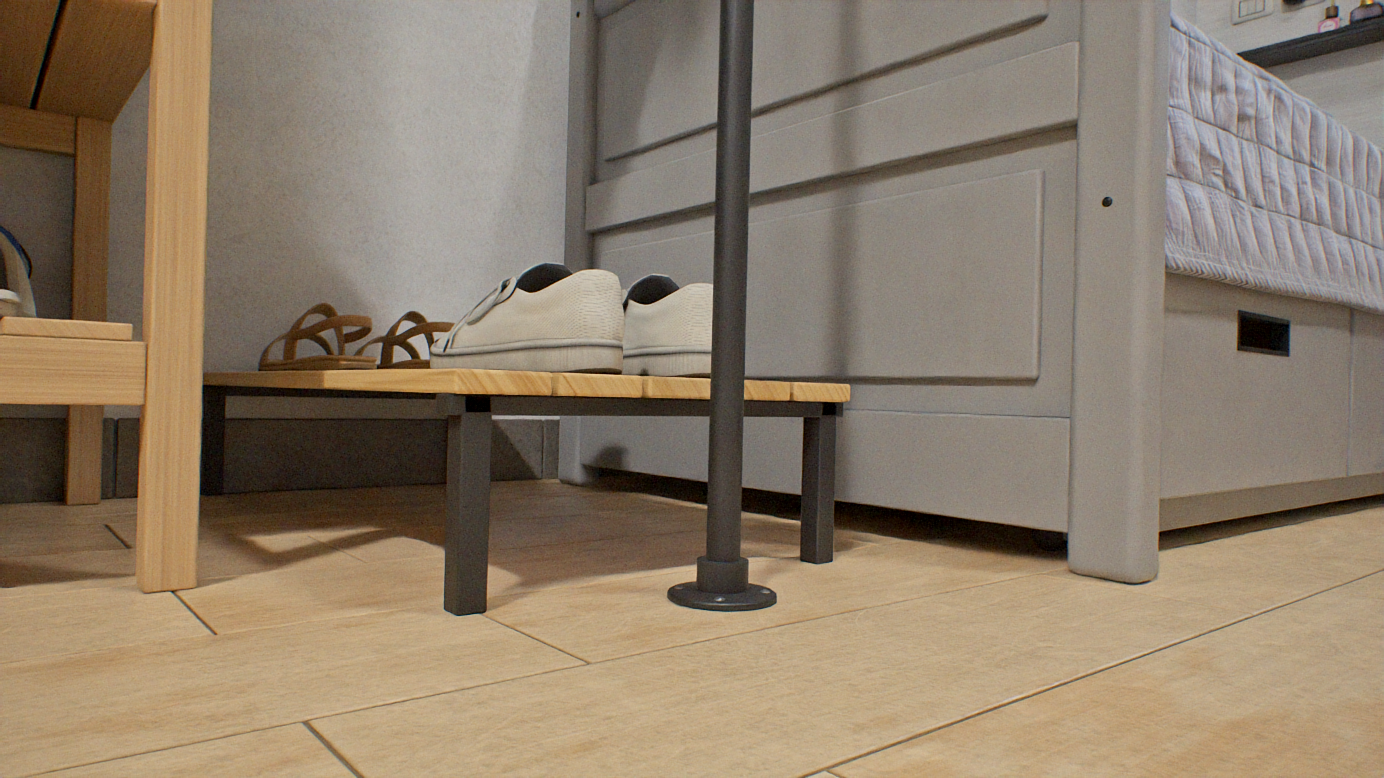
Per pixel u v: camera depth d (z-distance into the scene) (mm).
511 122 1458
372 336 1320
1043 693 457
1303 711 440
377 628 548
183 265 631
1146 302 736
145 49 828
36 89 1033
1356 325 1234
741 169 642
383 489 1290
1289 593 722
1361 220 1266
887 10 952
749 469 1093
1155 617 628
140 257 1134
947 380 895
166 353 625
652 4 1293
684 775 348
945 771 358
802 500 808
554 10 1505
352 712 406
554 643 525
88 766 342
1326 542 1006
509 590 661
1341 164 1229
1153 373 743
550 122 1503
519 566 751
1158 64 742
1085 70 774
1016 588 714
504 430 1447
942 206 894
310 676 454
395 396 1318
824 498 798
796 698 440
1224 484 955
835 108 1017
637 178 1287
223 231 1193
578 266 1398
